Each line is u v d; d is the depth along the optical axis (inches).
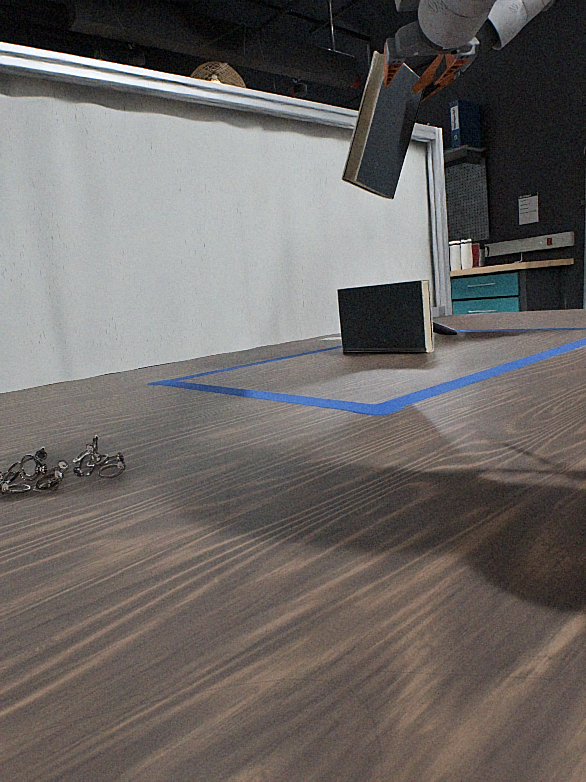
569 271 146.23
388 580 9.08
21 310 41.66
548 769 5.26
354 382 28.95
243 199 54.54
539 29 139.32
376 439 17.64
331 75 92.28
